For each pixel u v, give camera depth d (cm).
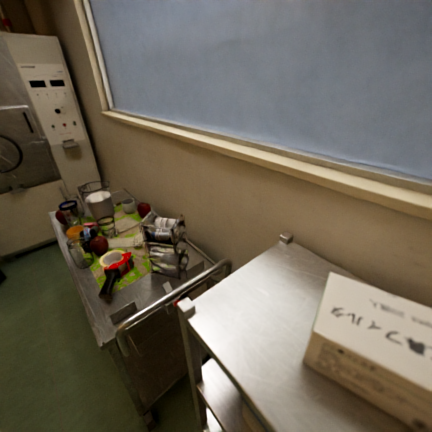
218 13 75.1
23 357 147.7
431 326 34.5
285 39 61.7
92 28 151.1
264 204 78.2
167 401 124.7
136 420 118.6
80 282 95.4
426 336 33.3
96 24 150.0
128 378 93.1
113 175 218.5
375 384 32.3
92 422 119.0
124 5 116.6
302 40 58.6
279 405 34.5
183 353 130.5
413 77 45.7
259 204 80.1
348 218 57.2
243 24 69.6
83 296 87.8
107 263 102.1
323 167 61.5
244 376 37.8
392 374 29.9
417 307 37.2
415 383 28.7
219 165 89.6
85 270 101.2
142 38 114.4
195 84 96.0
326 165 61.4
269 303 49.6
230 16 72.1
